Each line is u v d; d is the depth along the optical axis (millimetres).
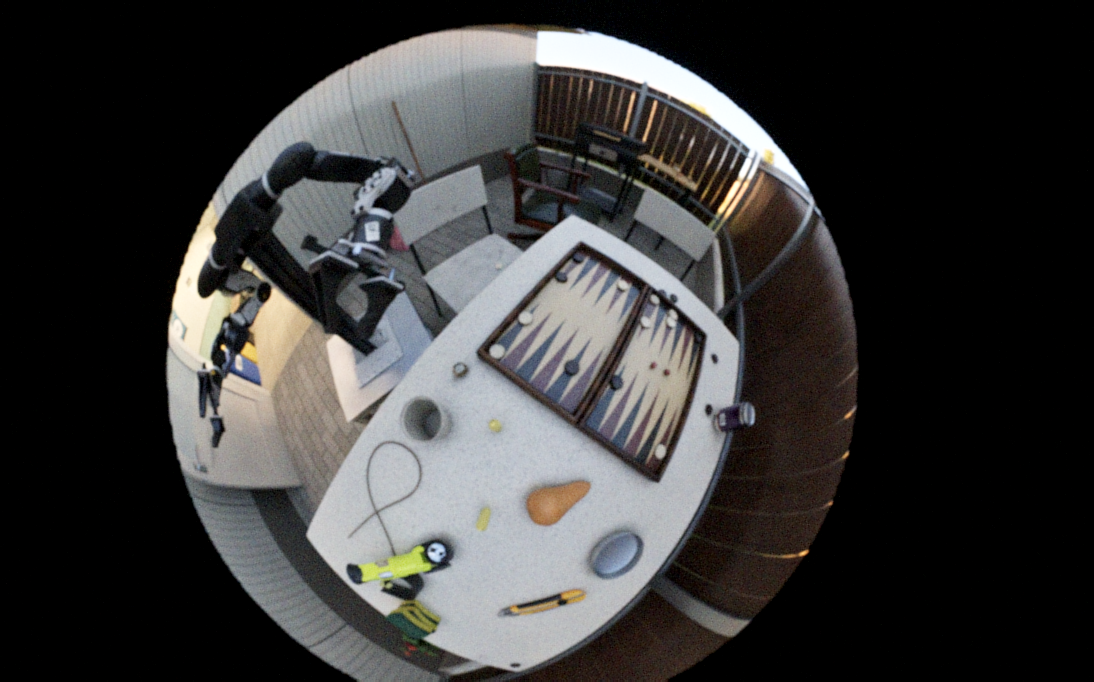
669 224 704
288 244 695
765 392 402
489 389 408
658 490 342
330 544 273
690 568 288
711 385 414
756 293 584
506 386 411
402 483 347
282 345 1248
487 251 900
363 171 227
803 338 210
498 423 312
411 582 242
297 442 1002
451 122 918
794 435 185
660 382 407
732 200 784
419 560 255
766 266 477
